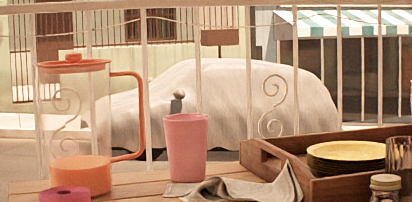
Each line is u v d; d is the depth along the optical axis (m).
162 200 0.921
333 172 0.963
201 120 1.000
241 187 0.946
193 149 1.003
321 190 0.839
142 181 1.032
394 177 0.651
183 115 1.063
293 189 0.882
